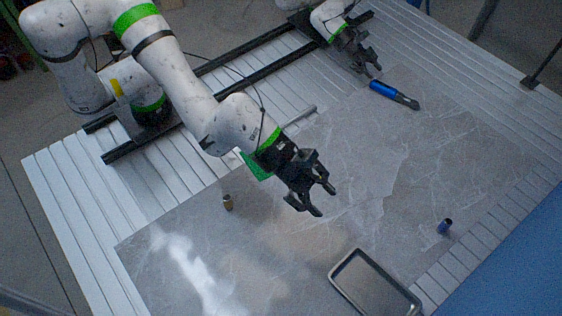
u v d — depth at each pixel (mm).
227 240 1202
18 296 623
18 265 1934
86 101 1127
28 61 2798
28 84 2664
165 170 1352
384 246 1188
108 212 1260
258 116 828
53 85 2657
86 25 868
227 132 835
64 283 1882
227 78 1613
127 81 1237
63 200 1286
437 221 1236
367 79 1606
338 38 1472
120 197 1291
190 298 1102
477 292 778
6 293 584
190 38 2938
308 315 1074
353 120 1478
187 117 919
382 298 1095
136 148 1405
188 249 1185
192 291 1113
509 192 1296
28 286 1874
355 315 1074
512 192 1296
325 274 1140
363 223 1233
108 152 1361
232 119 812
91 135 1443
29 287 1871
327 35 1488
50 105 2551
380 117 1486
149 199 1287
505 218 1242
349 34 1466
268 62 1668
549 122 1470
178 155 1389
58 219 1246
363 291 1107
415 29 1793
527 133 1440
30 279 1894
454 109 1508
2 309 1813
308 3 1583
